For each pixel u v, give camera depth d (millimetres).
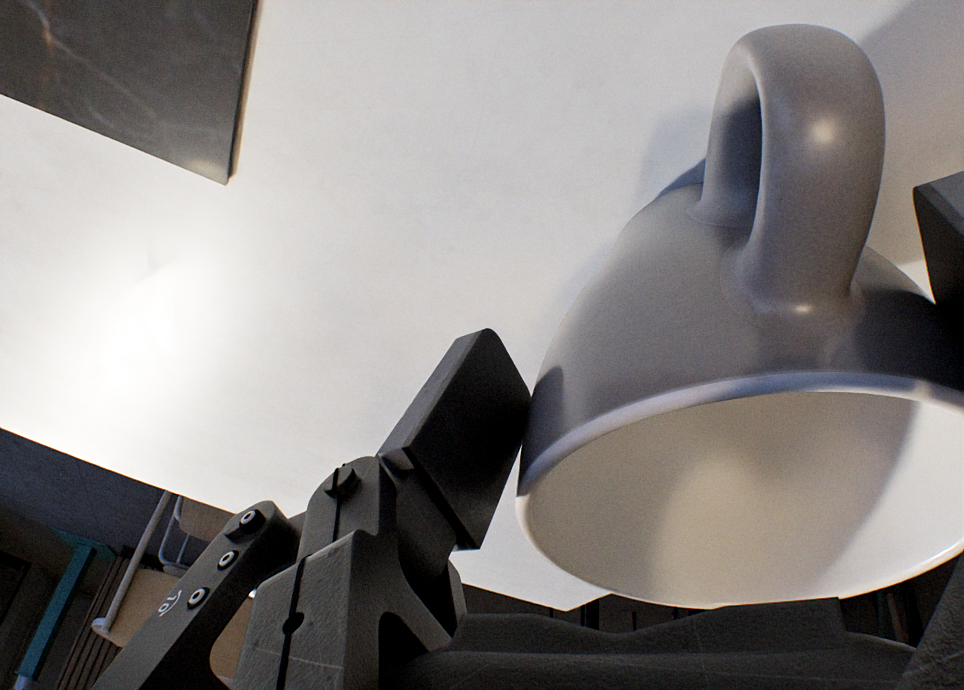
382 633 57
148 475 299
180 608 72
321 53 116
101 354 215
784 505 126
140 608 1029
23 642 4362
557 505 117
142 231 161
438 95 120
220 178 140
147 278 177
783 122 59
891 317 69
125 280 179
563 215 138
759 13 98
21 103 132
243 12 108
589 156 126
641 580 122
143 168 144
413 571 79
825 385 63
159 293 182
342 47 114
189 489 304
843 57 58
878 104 57
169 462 281
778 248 65
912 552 99
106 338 206
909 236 128
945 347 68
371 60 116
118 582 3175
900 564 100
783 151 60
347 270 162
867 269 77
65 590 3285
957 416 88
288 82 121
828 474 122
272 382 212
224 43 114
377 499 71
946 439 93
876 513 109
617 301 88
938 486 96
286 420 231
